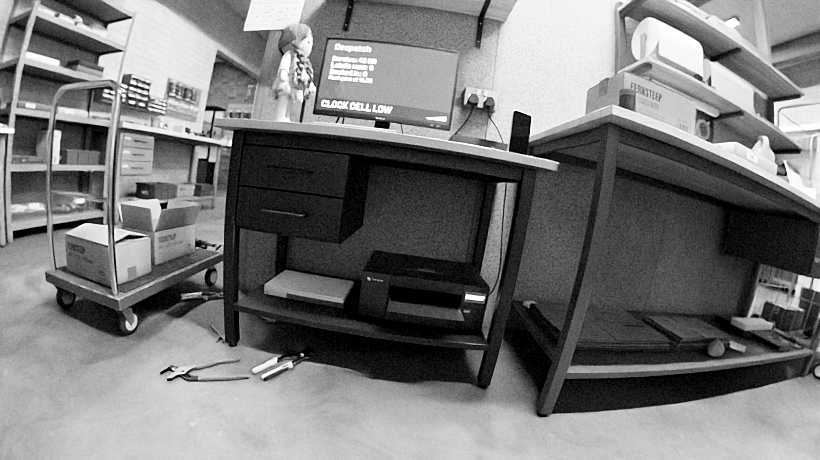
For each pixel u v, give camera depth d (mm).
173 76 2985
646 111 726
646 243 1458
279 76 808
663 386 1005
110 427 465
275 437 635
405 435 733
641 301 1506
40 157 1366
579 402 926
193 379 739
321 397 830
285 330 1177
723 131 1360
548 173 1406
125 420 506
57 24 1146
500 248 1457
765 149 898
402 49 1138
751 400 811
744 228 1244
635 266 1476
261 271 1470
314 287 1144
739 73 1229
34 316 672
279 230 908
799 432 541
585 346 955
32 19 895
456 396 934
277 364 942
